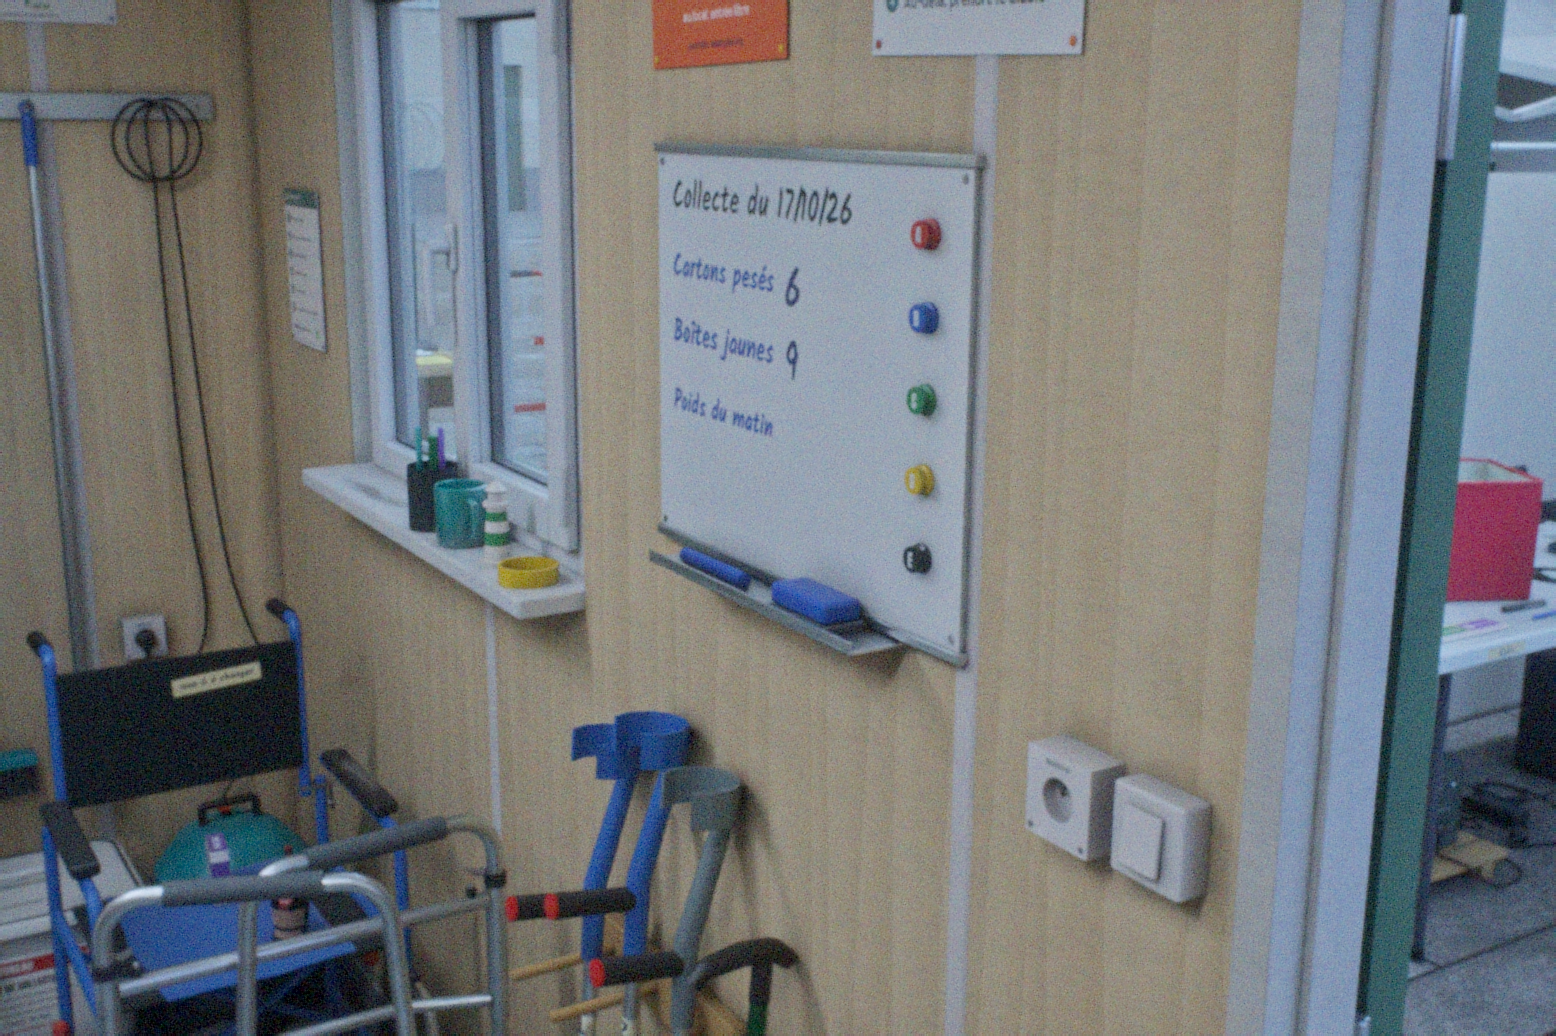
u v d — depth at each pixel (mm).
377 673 3205
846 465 1736
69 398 3410
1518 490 3869
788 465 1833
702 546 2012
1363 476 1251
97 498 3479
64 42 3279
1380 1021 1422
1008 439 1525
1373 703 1327
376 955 3081
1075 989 1535
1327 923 1336
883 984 1810
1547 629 3725
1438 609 1346
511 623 2598
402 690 3089
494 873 2486
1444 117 1231
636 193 2083
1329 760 1299
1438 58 1218
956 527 1589
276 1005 3017
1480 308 4753
